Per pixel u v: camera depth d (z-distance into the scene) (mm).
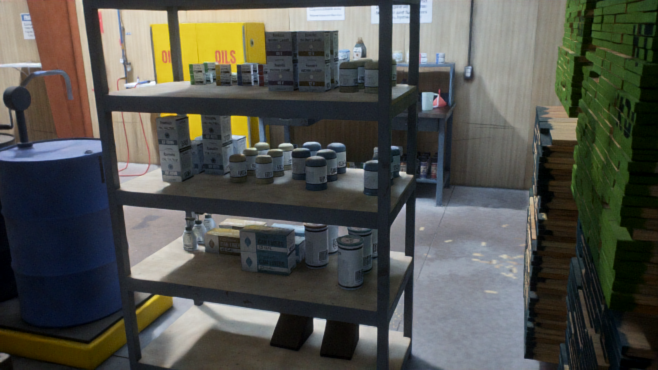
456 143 5650
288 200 2190
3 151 2881
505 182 5605
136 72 6566
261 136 5479
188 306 3353
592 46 2187
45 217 2684
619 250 1226
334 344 2617
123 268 2469
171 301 3335
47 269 2756
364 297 2254
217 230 2752
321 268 2527
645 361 1278
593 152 1664
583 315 1825
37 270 2760
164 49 5822
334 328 2662
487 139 5547
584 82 2039
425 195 5449
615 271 1240
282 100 2030
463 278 3663
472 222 4690
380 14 1845
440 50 5460
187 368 2539
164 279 2445
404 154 5382
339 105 1970
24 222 2697
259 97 2106
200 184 2433
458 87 5500
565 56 2624
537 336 2568
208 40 5644
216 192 2312
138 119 6730
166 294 2434
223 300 2349
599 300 1609
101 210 2819
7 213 2738
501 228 4543
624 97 1250
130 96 2223
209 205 2245
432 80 5558
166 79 5908
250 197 2236
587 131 1859
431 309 3272
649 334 1337
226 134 2568
